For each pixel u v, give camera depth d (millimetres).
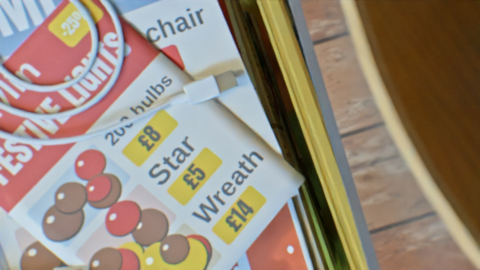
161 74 456
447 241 328
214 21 465
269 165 461
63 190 436
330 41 344
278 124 518
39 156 437
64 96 442
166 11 456
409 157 175
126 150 447
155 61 455
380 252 329
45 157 438
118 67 445
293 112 1417
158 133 453
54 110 441
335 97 340
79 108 439
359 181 334
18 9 429
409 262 328
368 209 332
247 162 459
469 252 172
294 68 443
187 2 459
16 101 435
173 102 451
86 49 444
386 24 185
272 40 447
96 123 446
